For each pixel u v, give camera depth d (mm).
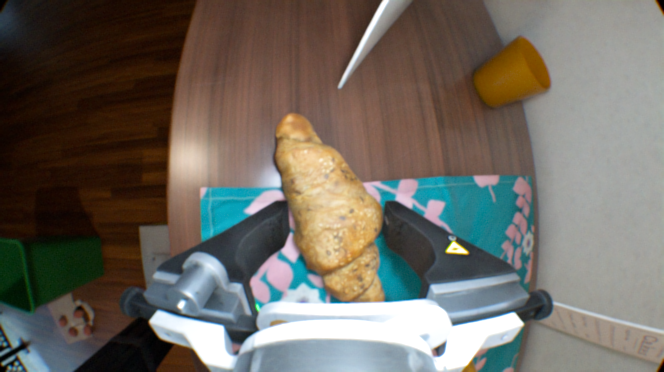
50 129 695
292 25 172
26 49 566
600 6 96
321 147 134
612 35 98
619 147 126
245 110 157
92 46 788
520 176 229
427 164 192
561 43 172
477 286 63
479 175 208
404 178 184
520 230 222
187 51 148
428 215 186
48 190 679
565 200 205
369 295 137
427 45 209
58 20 668
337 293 130
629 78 96
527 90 247
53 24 653
